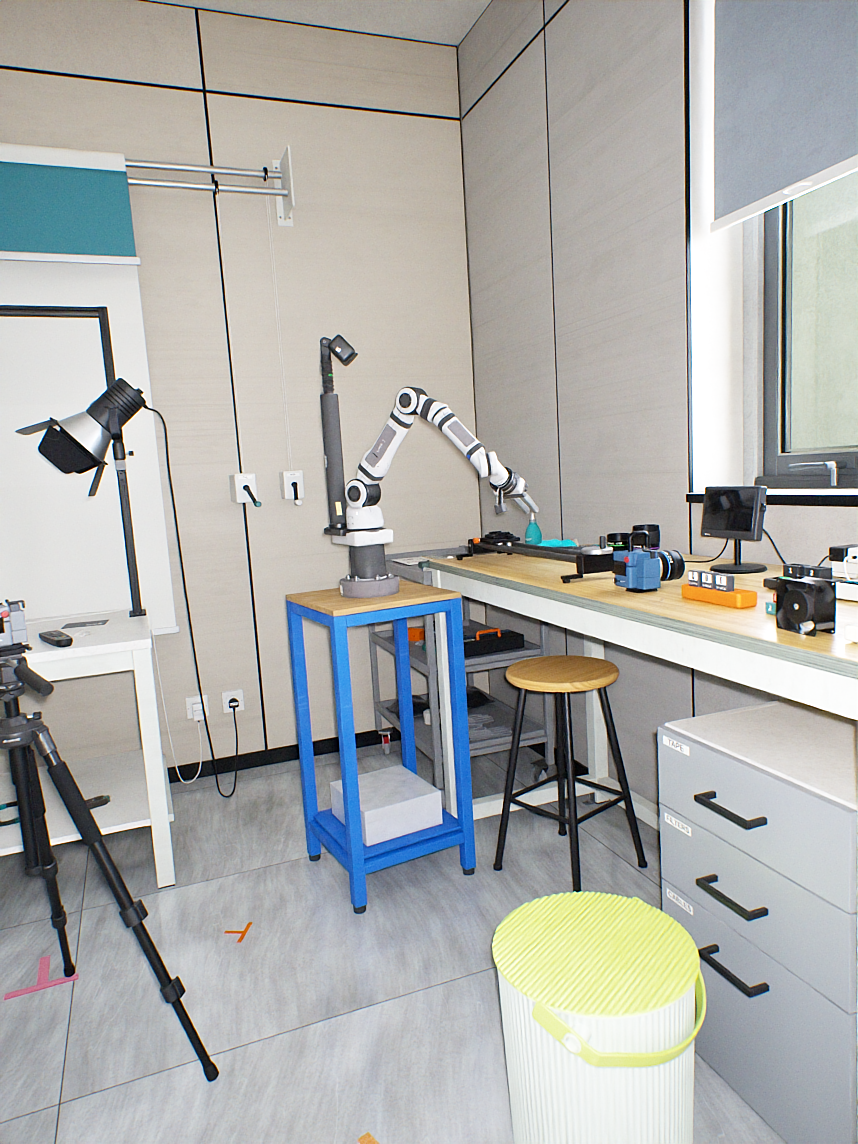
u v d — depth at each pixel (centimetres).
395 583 222.4
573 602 166.0
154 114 288.7
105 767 274.5
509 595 197.2
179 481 304.8
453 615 218.3
